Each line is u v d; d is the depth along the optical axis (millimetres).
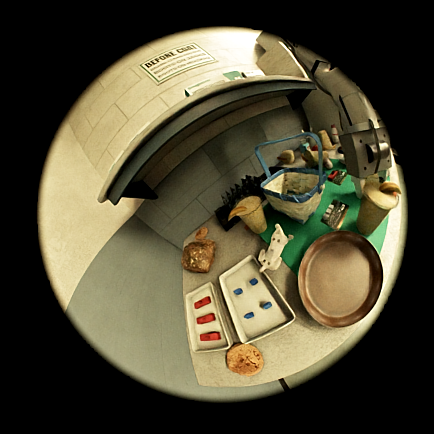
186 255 344
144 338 107
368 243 66
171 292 351
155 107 262
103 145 230
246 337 122
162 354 93
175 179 470
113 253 229
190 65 160
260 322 138
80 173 156
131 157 177
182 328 235
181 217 570
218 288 266
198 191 536
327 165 261
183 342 180
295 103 353
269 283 196
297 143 567
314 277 137
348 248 111
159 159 372
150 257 394
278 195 220
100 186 279
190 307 246
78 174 144
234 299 213
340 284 86
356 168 67
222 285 247
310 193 159
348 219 142
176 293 369
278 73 182
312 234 204
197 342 144
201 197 557
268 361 56
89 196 201
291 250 219
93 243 165
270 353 71
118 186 192
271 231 300
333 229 166
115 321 83
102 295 104
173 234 601
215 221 553
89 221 177
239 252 322
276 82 152
